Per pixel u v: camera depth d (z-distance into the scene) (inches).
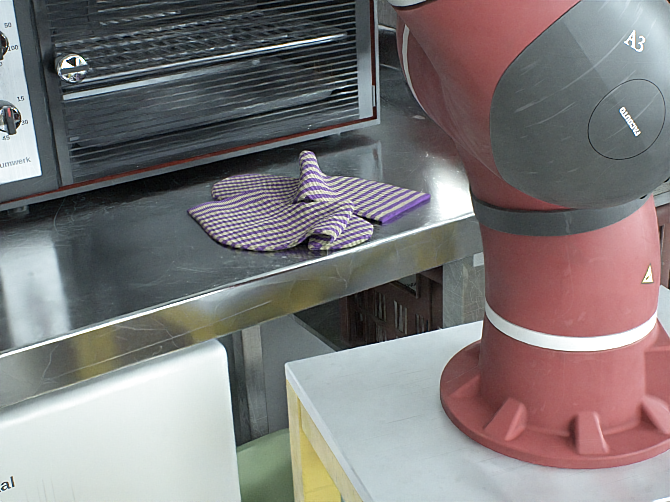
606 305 29.64
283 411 77.78
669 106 20.11
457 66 19.73
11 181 44.63
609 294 29.54
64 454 38.52
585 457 30.03
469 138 21.98
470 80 19.82
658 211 56.39
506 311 31.01
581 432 30.52
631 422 31.42
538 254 29.63
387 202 44.48
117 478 40.19
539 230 29.26
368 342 58.91
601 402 30.77
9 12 42.26
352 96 52.81
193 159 49.25
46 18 43.02
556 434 31.13
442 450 31.32
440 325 52.69
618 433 31.07
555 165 20.57
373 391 34.60
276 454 62.11
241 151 50.20
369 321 58.49
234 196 45.56
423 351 36.96
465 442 31.65
